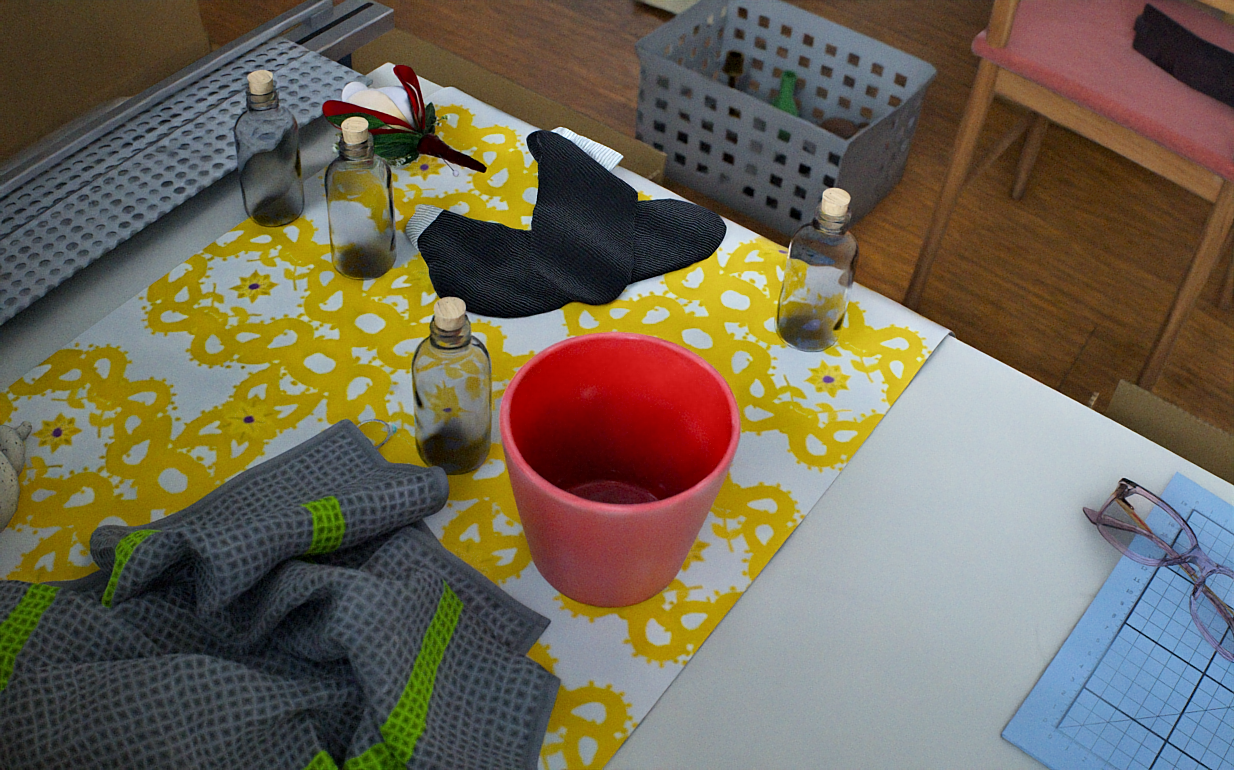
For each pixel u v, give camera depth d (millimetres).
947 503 682
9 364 702
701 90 1965
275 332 735
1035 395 746
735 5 2180
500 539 644
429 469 629
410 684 534
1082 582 650
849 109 2163
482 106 904
